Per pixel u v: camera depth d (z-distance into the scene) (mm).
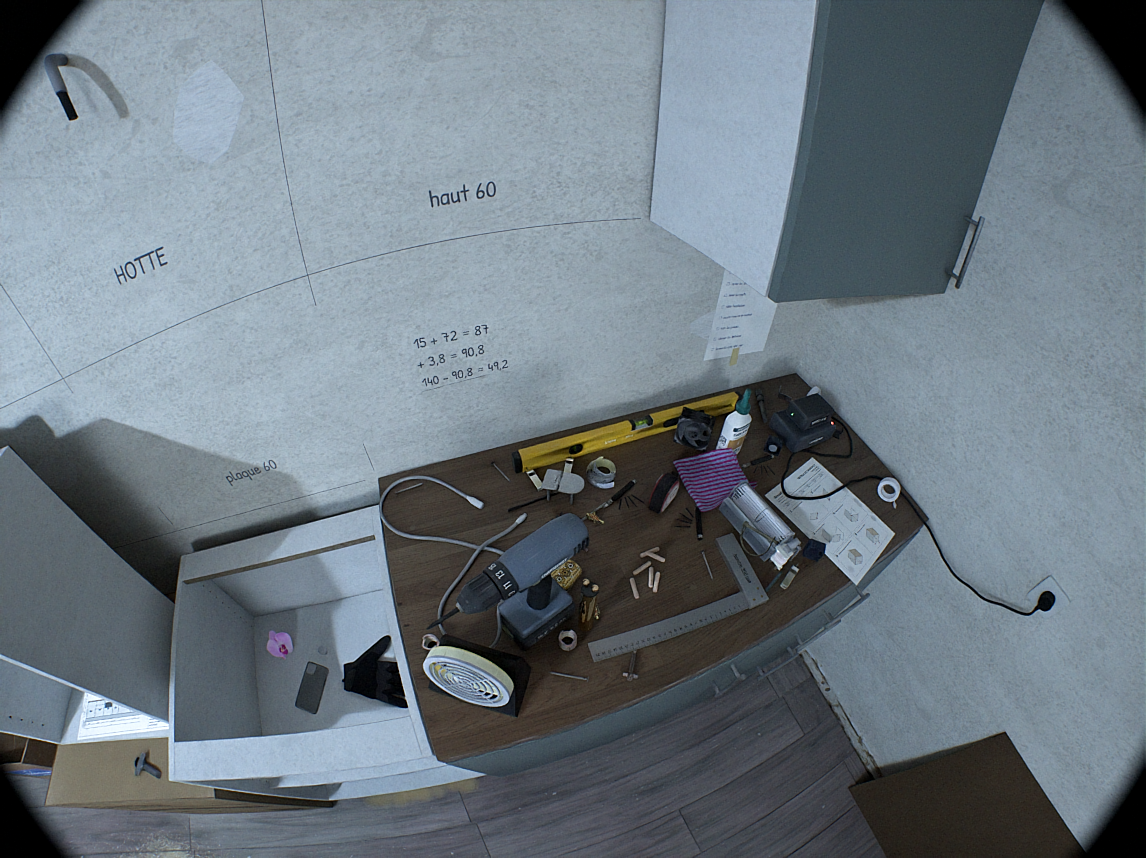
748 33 356
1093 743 367
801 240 467
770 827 997
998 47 290
